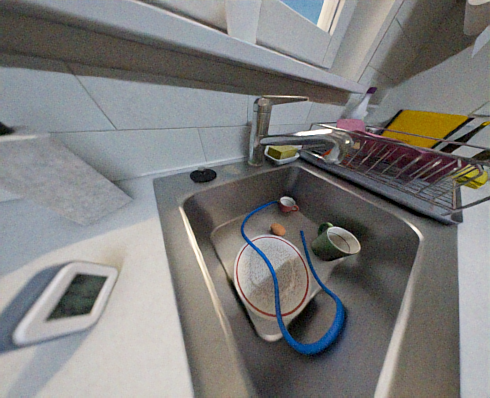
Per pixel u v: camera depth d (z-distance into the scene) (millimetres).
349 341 136
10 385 80
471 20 334
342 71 469
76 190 151
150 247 156
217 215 344
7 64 131
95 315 102
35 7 104
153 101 208
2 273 124
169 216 193
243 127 336
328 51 414
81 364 89
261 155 332
